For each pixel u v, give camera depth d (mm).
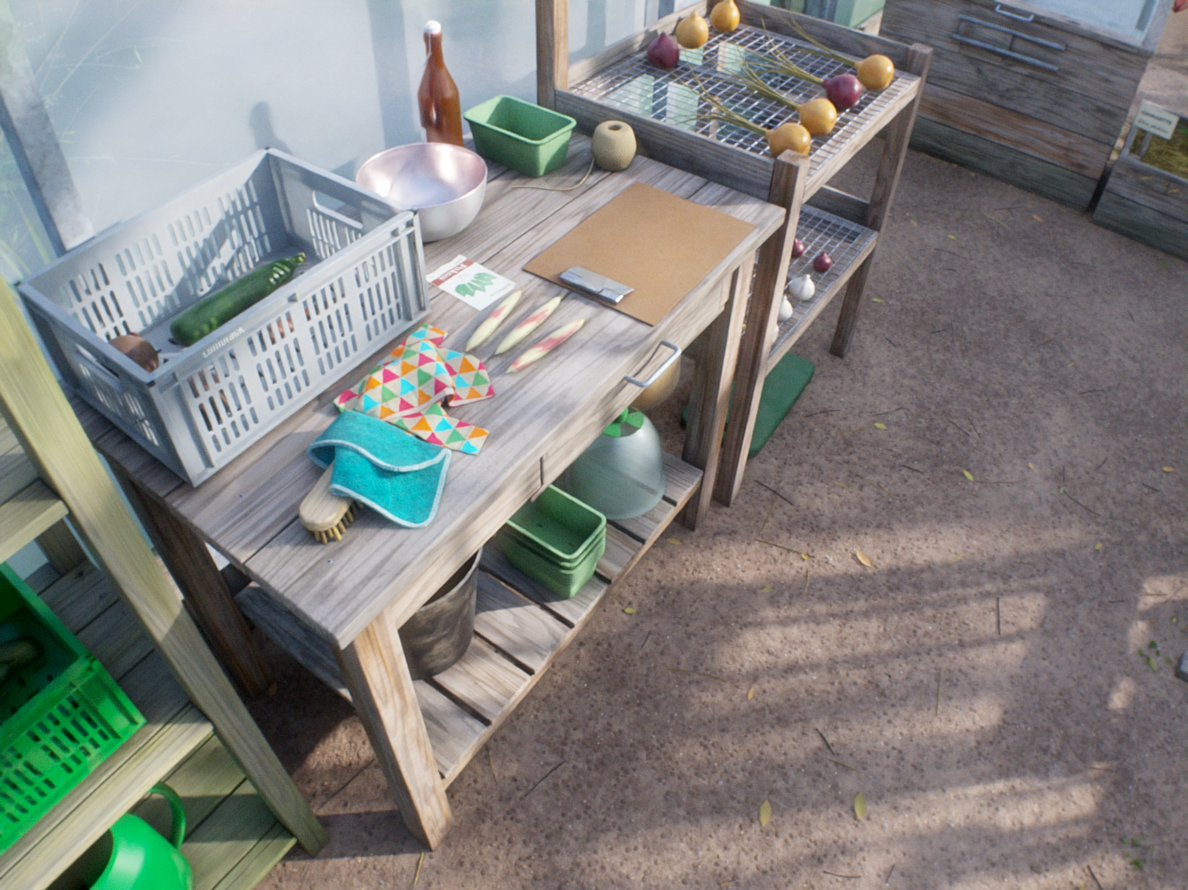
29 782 942
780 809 1506
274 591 875
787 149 1400
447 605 1281
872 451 2127
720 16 1857
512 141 1416
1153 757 1561
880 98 1684
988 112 2989
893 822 1487
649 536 1662
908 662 1717
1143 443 2167
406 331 1159
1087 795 1512
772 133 1446
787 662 1715
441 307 1196
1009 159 3044
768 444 2136
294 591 869
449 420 1039
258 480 971
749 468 2079
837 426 2185
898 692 1670
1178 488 2058
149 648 1092
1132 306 2596
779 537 1935
